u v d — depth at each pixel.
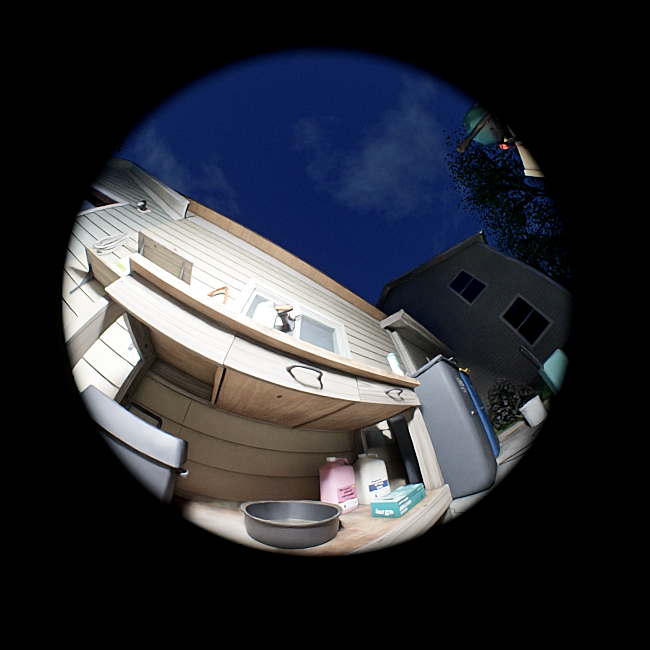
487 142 0.316
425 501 0.207
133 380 0.338
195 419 0.490
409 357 2.425
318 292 2.446
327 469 0.462
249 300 1.469
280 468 0.520
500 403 1.158
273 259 2.373
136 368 0.377
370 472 0.485
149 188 1.519
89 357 0.228
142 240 0.754
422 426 0.556
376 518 0.197
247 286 1.497
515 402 0.897
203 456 0.377
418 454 0.468
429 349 3.740
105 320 0.185
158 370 0.504
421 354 3.197
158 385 0.475
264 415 0.589
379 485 0.423
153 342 0.475
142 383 0.413
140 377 0.393
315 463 0.625
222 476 0.353
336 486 0.384
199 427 0.472
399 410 0.674
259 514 0.208
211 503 0.217
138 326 0.351
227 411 0.625
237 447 0.512
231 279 1.455
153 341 0.471
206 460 0.370
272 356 0.442
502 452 0.380
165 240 1.161
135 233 0.886
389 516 0.186
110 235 0.617
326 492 0.370
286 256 2.415
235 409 0.562
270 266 2.156
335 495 0.346
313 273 2.574
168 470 0.124
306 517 0.240
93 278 0.390
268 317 0.595
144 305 0.265
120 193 0.910
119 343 0.415
